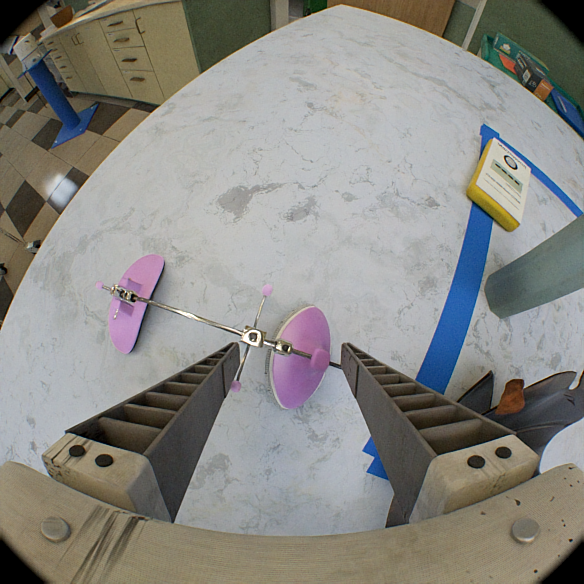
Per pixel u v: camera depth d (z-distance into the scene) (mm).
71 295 206
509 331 200
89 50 1003
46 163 1439
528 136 282
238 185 235
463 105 286
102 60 1092
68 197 1323
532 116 305
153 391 88
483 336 199
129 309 184
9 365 183
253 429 181
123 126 1484
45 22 1128
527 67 410
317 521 160
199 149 248
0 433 158
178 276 211
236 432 180
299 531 157
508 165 227
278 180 236
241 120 260
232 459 174
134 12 680
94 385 185
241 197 231
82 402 180
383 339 199
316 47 316
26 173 1431
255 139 251
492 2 418
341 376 192
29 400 175
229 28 915
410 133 259
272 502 165
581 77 394
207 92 278
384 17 387
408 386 96
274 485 169
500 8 420
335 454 176
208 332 199
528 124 293
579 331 198
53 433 169
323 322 185
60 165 1416
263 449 177
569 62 388
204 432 92
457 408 73
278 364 160
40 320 198
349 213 227
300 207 228
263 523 159
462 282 211
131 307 185
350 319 203
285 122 259
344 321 203
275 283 210
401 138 256
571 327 199
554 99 458
